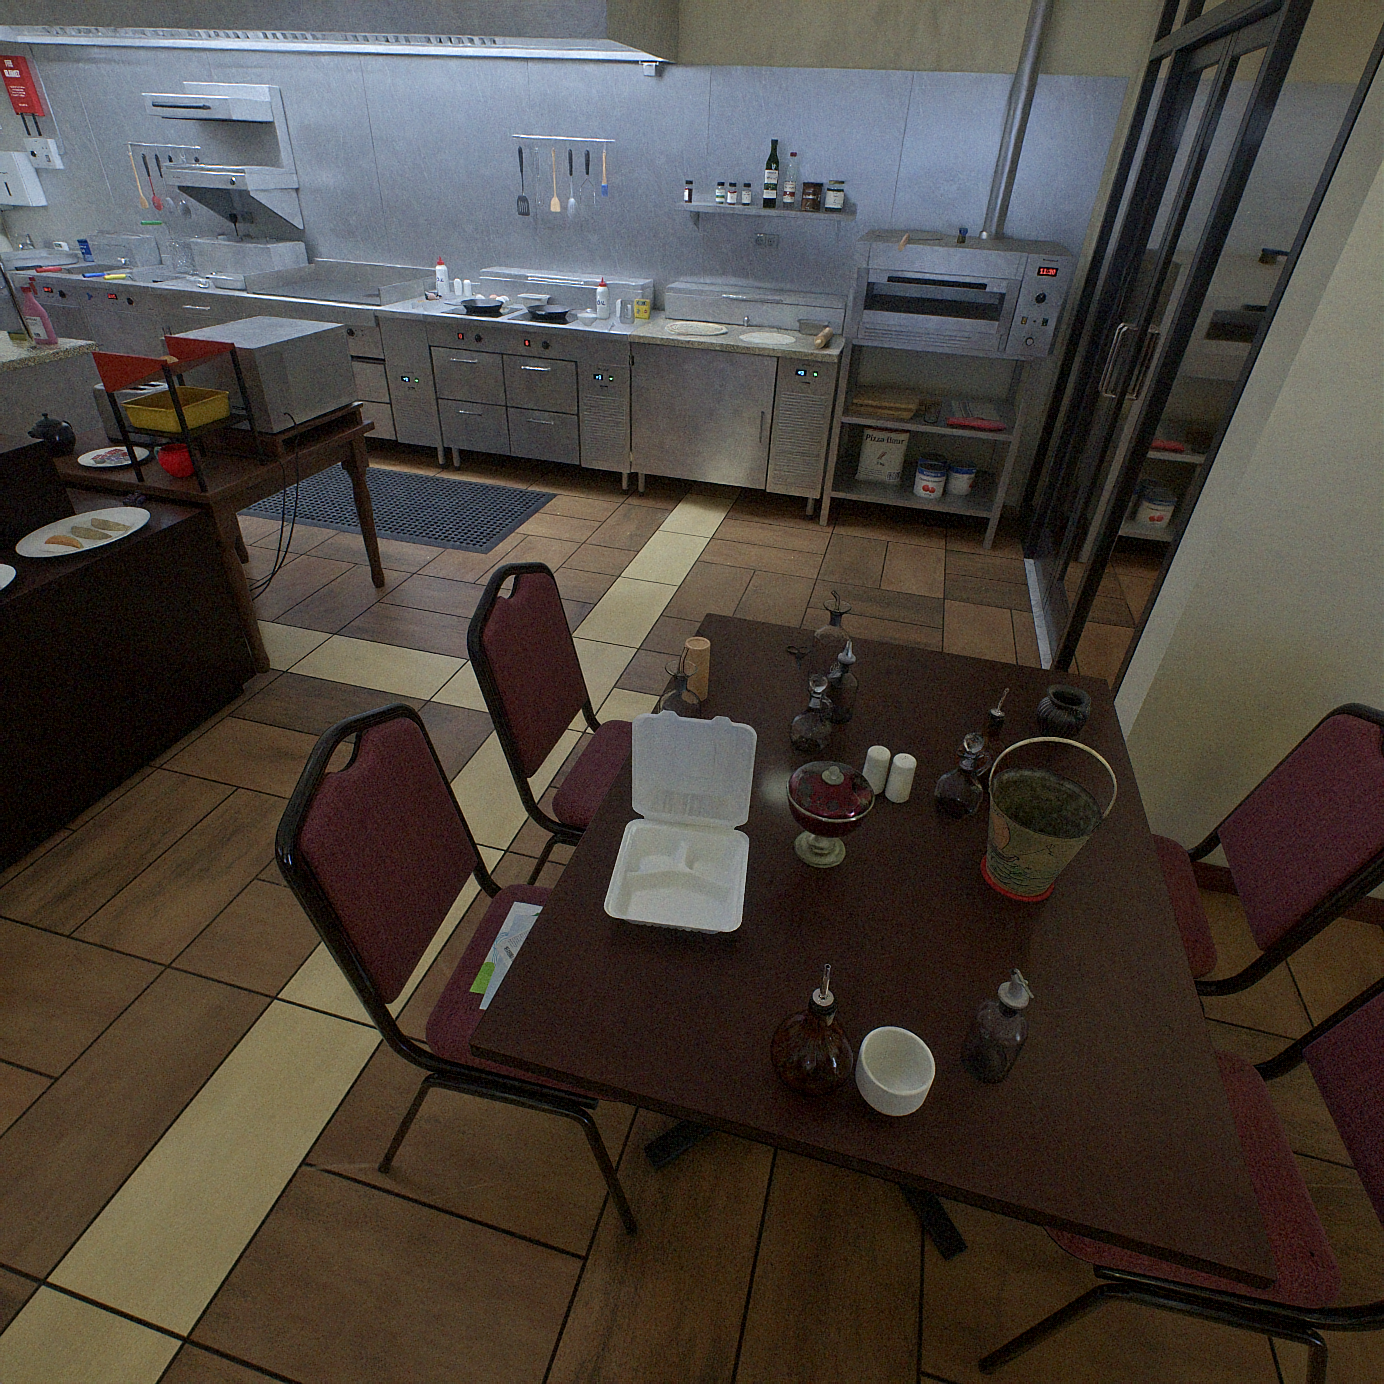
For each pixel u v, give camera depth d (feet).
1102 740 5.376
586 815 5.984
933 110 12.999
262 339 9.167
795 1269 4.910
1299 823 4.992
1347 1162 5.584
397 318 14.759
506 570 5.717
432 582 12.234
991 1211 5.234
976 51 12.486
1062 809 4.224
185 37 14.970
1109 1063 3.438
